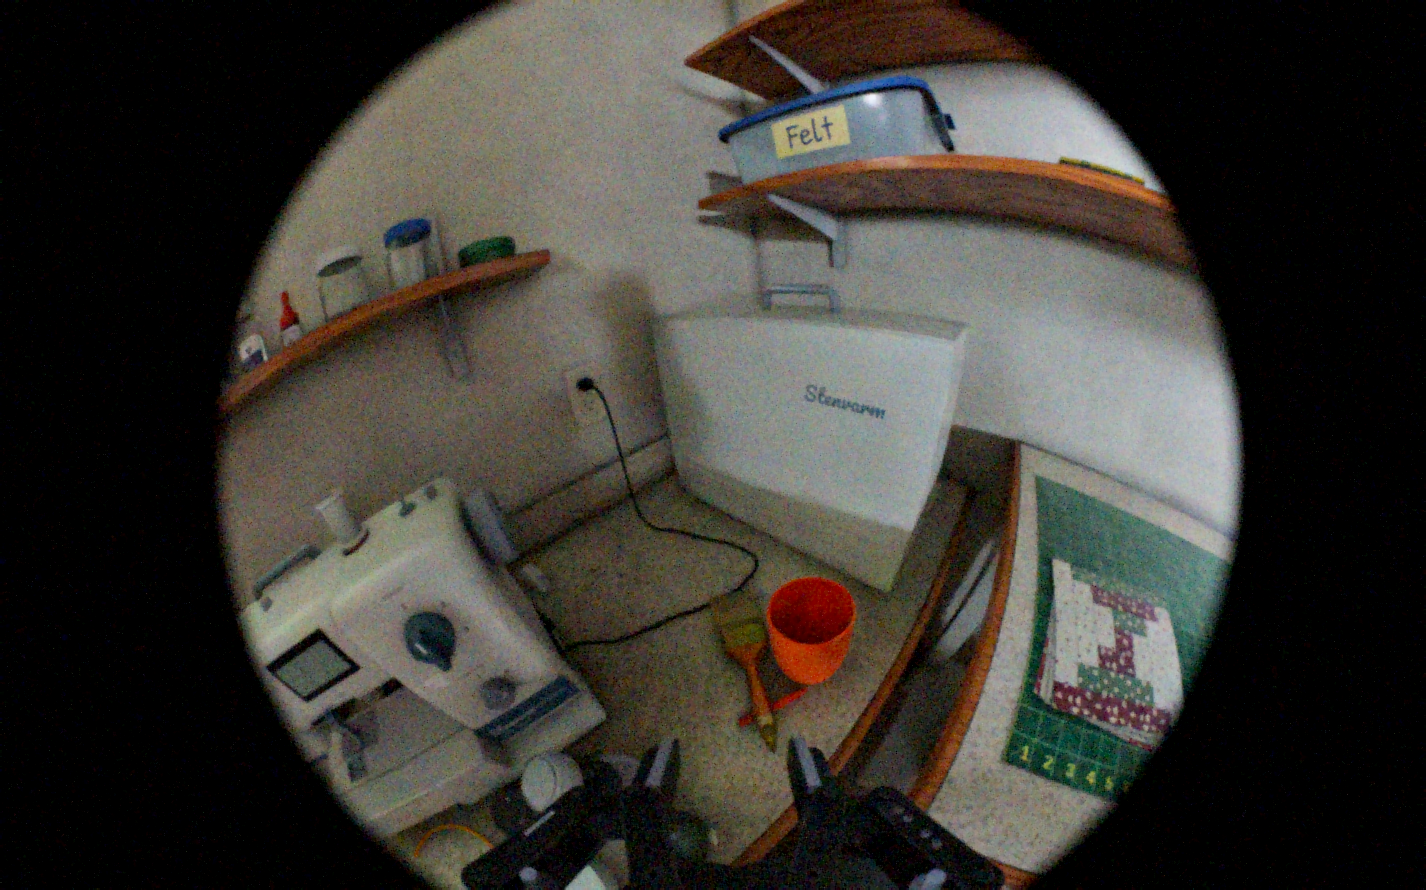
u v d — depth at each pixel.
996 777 0.112
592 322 0.525
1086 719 0.107
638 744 0.277
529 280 0.416
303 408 0.200
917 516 0.362
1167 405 0.219
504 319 0.412
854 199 0.419
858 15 0.155
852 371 0.327
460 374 0.379
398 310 0.234
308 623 0.086
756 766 0.252
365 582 0.125
